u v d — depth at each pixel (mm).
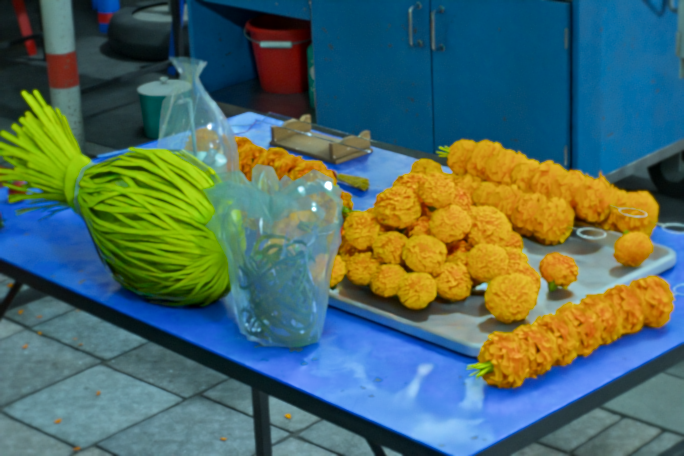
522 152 4236
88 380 3855
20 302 2859
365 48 4504
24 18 6550
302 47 4993
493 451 1933
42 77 6288
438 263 2287
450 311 2269
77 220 2665
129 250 2300
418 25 4351
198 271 2253
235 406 3701
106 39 6779
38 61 6507
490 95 4254
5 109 5917
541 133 4176
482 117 4293
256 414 3327
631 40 4210
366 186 2738
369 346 2180
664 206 4733
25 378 3881
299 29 4958
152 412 3690
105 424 3647
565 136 4127
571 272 2304
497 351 2031
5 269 2538
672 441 3464
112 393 3787
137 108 5855
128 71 6312
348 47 4546
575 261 2414
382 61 4475
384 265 2293
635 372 2099
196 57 5029
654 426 3537
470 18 4225
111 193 2307
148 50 6385
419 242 2283
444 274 2270
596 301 2150
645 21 4238
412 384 2072
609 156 4247
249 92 5087
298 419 3631
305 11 4648
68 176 2440
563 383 2056
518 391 2041
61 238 2594
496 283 2210
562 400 2014
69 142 2483
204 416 3663
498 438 1932
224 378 3839
